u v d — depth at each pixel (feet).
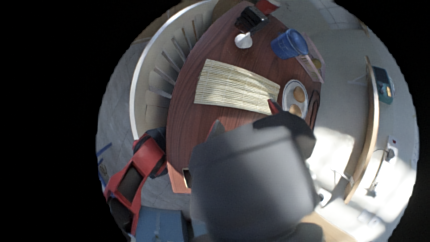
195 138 0.641
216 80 0.554
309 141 0.174
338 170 1.252
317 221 1.214
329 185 1.356
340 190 1.138
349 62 0.772
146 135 0.669
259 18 0.235
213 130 0.348
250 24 0.318
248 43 0.456
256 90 0.770
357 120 0.982
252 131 0.191
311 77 1.179
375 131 0.460
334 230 0.826
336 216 1.010
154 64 0.171
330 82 1.360
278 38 0.511
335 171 1.300
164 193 2.204
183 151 0.606
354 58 0.598
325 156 1.533
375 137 0.463
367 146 0.638
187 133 0.590
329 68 1.282
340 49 0.788
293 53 0.608
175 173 0.595
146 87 0.214
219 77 0.559
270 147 0.164
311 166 1.764
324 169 1.512
